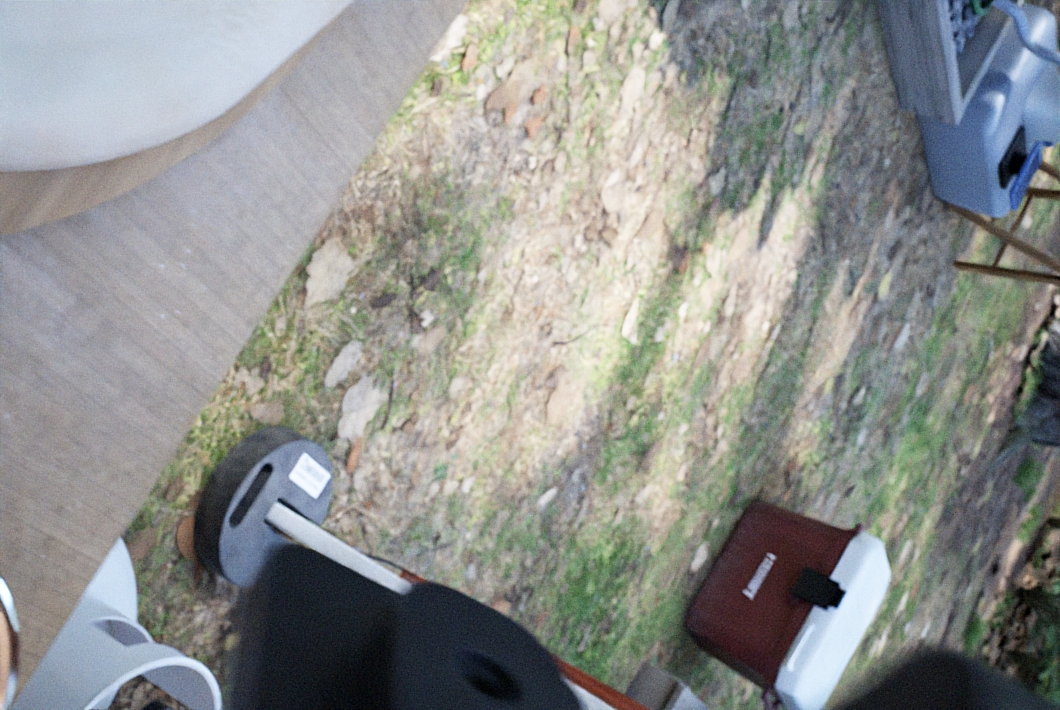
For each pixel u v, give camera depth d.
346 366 1.982
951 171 3.554
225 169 0.399
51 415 0.380
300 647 0.118
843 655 3.446
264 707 0.109
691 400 2.965
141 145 0.335
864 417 3.942
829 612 3.258
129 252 0.382
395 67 0.442
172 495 1.791
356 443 2.070
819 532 3.364
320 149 0.428
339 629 0.123
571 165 2.263
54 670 1.108
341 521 2.110
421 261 2.036
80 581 0.412
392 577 1.810
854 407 3.840
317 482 1.946
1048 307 5.238
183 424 0.423
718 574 3.399
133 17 0.332
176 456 1.775
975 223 3.838
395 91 0.446
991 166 3.443
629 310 2.599
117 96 0.322
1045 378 5.408
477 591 2.523
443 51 1.902
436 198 2.007
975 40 3.282
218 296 0.416
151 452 0.417
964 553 5.613
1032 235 4.690
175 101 0.336
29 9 0.309
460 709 0.110
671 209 2.583
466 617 0.122
